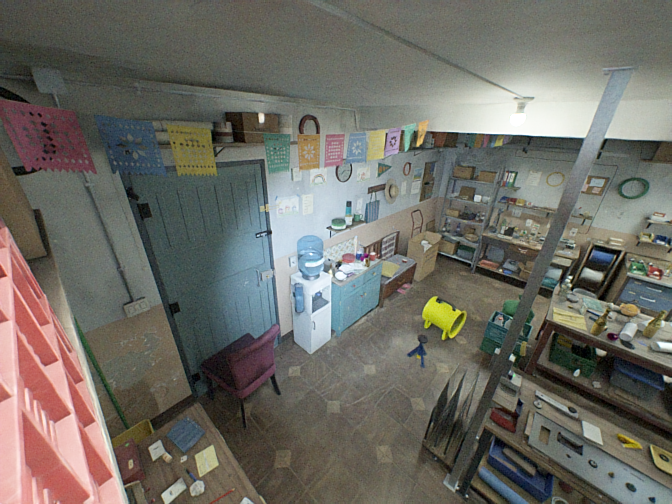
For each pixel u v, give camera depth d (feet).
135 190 5.456
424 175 15.020
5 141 4.073
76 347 1.151
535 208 13.854
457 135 14.594
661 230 11.590
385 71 3.334
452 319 10.284
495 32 1.864
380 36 1.911
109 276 5.574
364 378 9.071
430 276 15.427
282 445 7.113
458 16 1.620
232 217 7.267
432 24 1.759
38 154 2.807
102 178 5.016
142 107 5.125
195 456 4.610
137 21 1.921
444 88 4.590
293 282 9.081
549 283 13.897
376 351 10.170
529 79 3.523
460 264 16.918
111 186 5.148
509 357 4.449
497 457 6.334
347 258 10.898
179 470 4.423
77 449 0.544
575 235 13.588
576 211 12.908
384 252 13.598
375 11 1.591
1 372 0.391
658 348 7.257
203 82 5.001
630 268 11.305
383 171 11.932
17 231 1.730
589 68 2.814
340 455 6.945
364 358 9.845
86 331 5.578
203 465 4.494
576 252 12.850
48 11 1.808
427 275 15.519
